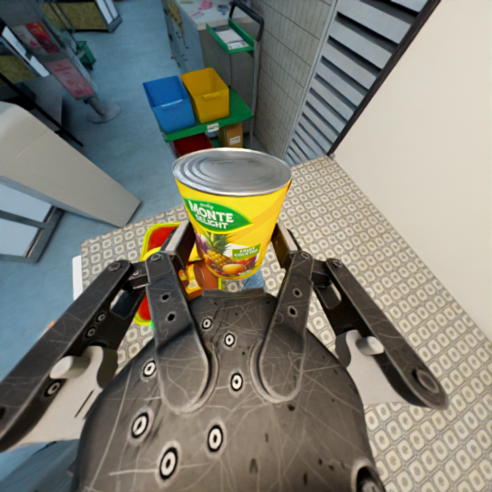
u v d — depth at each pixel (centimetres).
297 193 51.3
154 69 242.4
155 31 300.8
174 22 142.6
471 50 24.1
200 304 5.3
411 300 39.0
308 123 103.4
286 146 136.0
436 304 38.7
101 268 40.9
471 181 29.5
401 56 31.4
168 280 5.5
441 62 27.3
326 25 69.8
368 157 45.9
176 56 235.0
